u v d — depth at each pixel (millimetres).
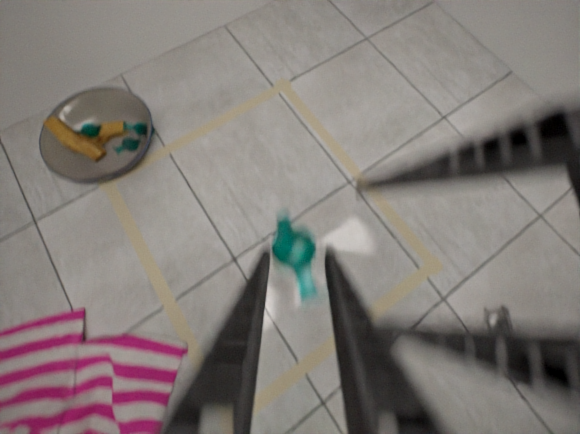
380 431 364
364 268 428
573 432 369
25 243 426
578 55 459
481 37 572
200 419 77
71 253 423
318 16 590
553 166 95
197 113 507
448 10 597
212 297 409
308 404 371
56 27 405
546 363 81
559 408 377
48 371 370
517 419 372
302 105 518
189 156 480
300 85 533
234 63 545
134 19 460
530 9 478
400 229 449
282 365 384
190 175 469
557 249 446
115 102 475
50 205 446
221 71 538
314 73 543
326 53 559
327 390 376
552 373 79
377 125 510
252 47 559
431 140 503
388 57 560
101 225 438
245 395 64
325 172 477
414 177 106
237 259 427
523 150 93
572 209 468
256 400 370
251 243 436
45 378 363
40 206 445
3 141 479
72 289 407
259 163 479
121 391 351
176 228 440
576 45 454
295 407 369
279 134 498
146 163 473
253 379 78
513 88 545
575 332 88
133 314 399
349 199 463
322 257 432
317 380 380
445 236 448
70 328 386
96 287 409
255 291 100
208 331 395
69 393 349
